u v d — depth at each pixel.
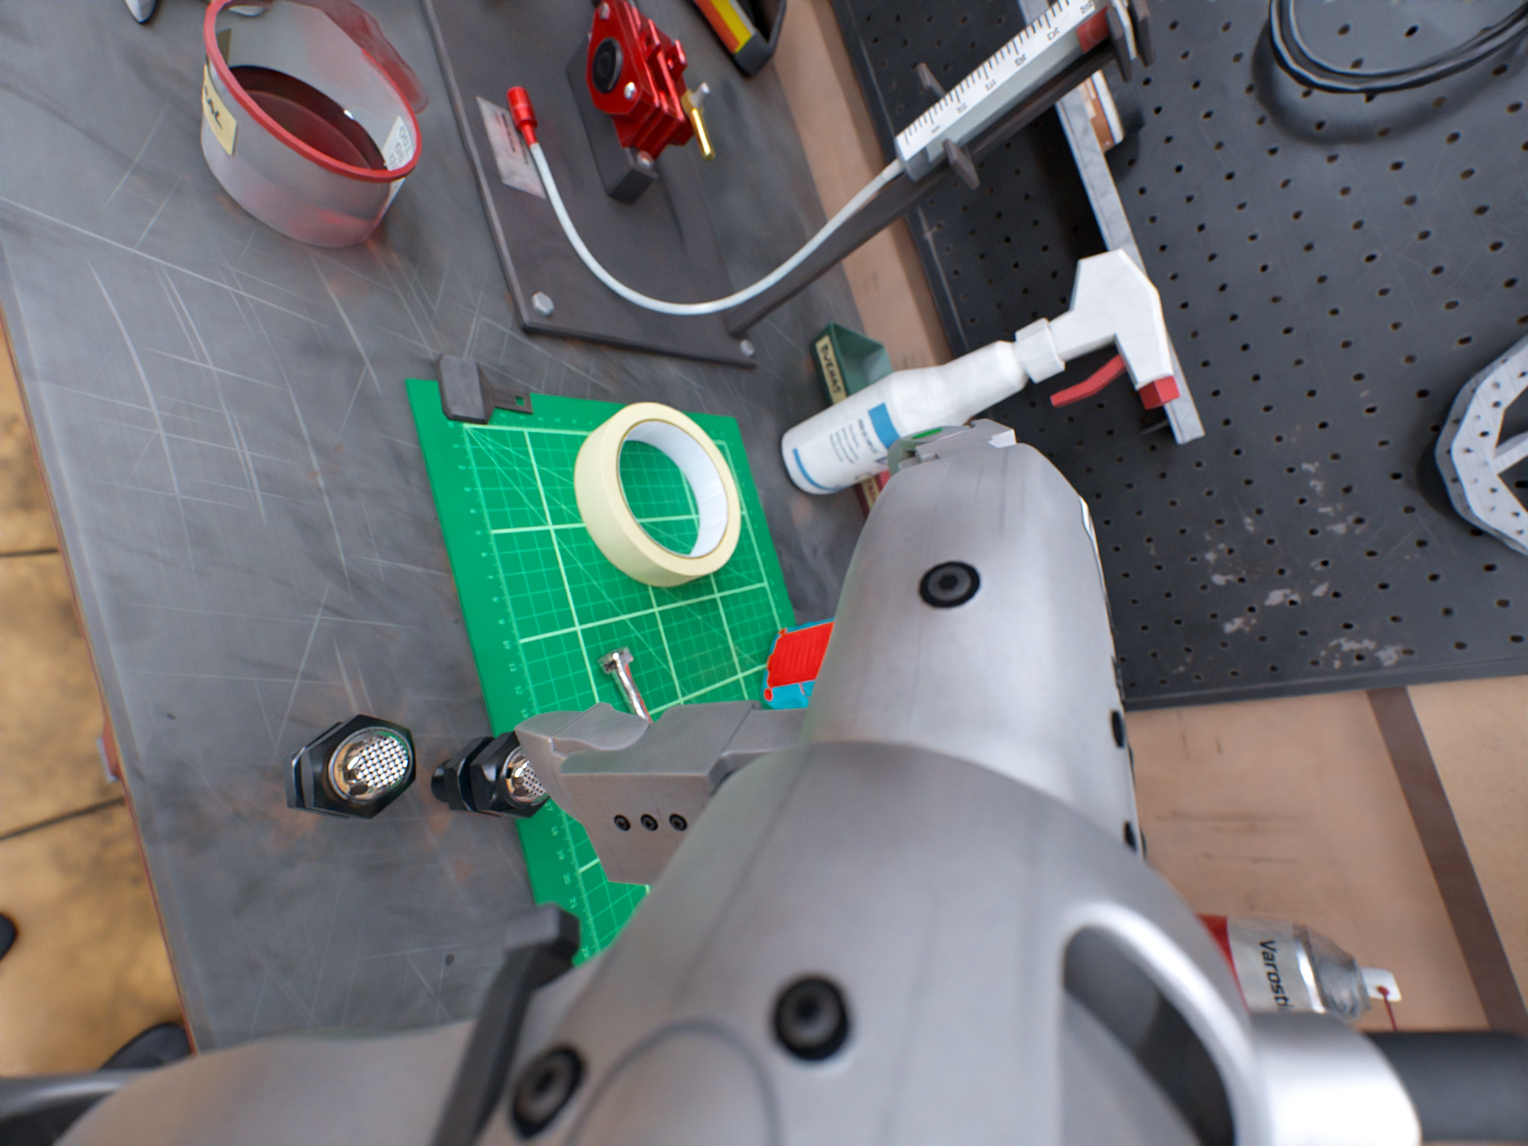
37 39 0.191
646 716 0.277
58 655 0.749
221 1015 0.163
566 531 0.285
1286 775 0.492
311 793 0.146
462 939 0.211
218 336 0.205
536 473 0.282
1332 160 0.419
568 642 0.270
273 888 0.178
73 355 0.177
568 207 0.341
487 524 0.256
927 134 0.290
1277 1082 0.051
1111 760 0.068
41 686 0.732
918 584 0.082
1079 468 0.533
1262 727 0.496
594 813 0.110
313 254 0.236
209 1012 0.162
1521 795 0.413
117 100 0.202
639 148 0.356
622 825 0.107
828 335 0.514
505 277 0.301
